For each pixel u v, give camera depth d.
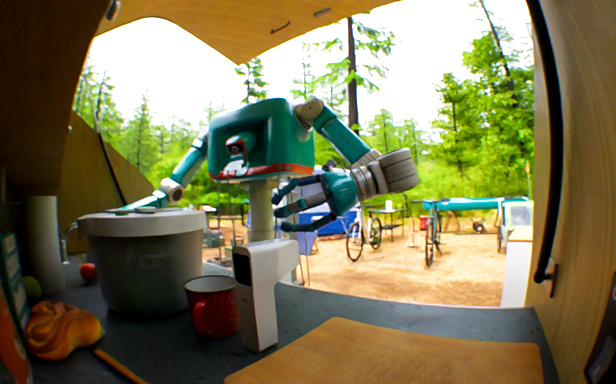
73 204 0.797
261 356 0.287
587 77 0.111
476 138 14.587
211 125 1.020
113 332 0.287
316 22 1.190
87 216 0.327
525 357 0.166
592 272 0.123
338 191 0.401
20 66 0.063
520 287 1.172
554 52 0.163
